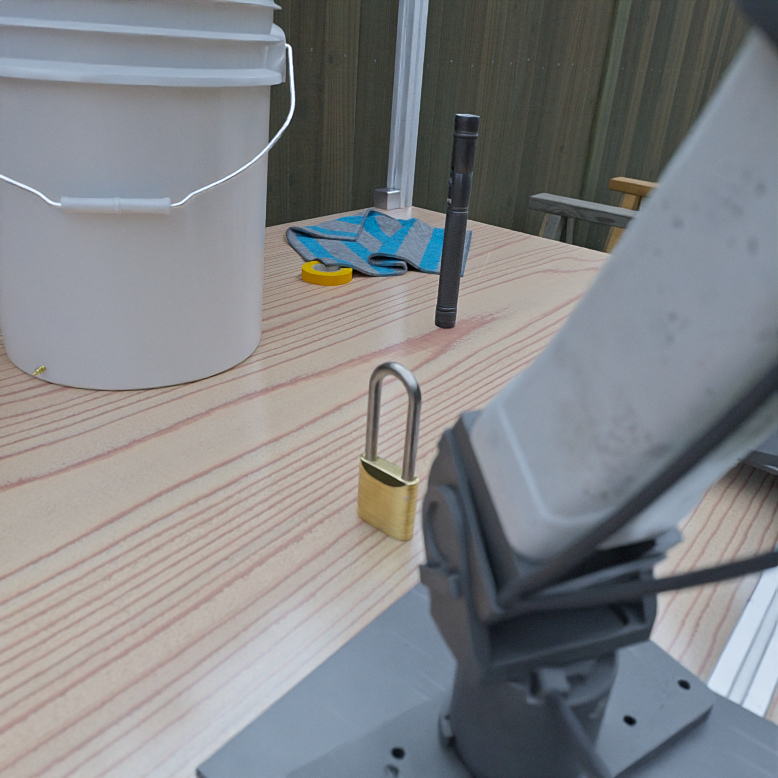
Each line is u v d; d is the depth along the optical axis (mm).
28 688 369
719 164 150
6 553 458
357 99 1505
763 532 540
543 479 219
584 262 1191
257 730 316
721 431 139
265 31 629
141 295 627
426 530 280
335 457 591
